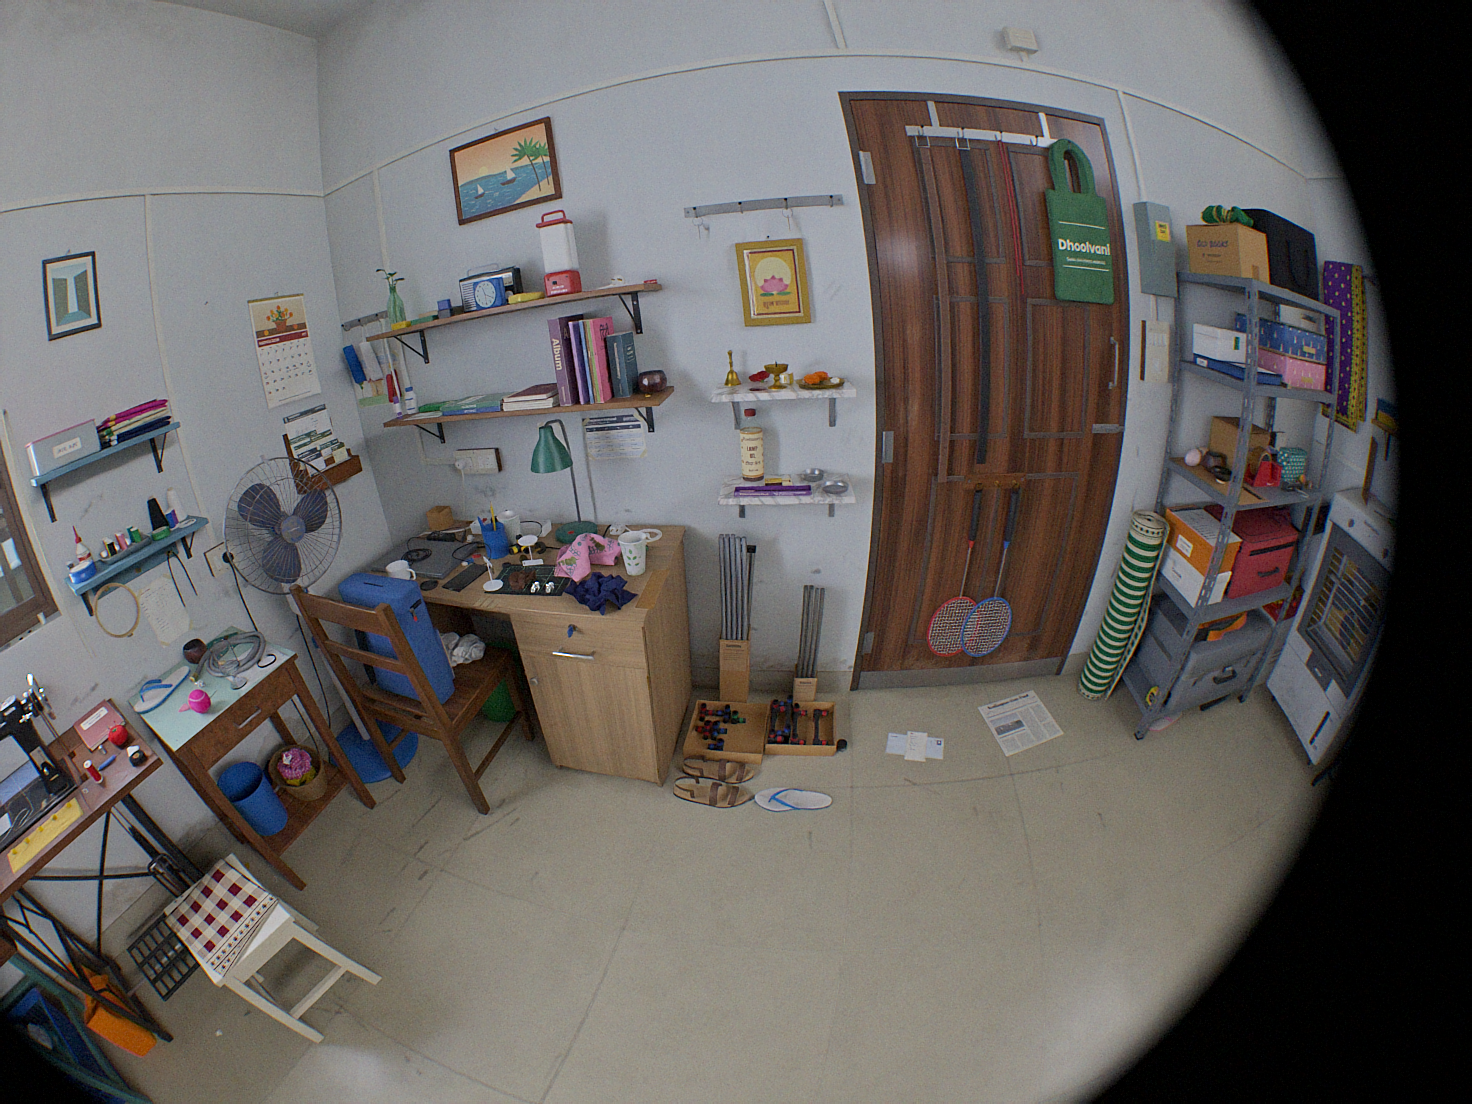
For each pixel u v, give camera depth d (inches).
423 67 57.39
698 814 52.63
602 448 68.31
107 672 36.92
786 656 69.02
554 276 56.64
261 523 54.01
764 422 59.69
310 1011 24.63
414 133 61.70
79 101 26.09
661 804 55.21
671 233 55.92
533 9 49.70
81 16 19.37
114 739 28.72
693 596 71.04
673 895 41.88
